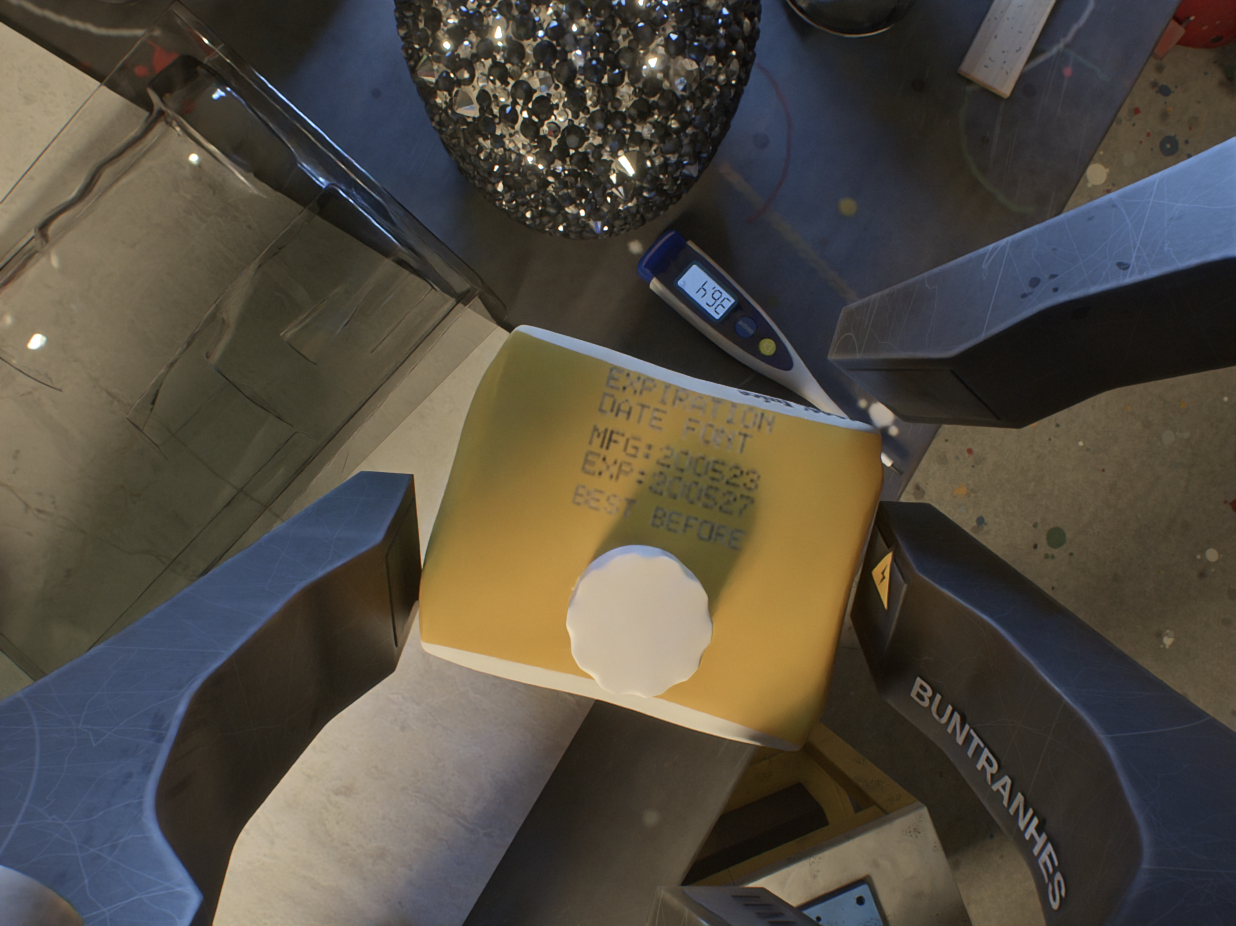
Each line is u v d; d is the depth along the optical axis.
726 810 1.048
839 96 0.335
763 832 0.950
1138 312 0.095
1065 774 0.095
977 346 0.102
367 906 0.296
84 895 0.065
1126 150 1.315
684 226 0.326
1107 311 0.096
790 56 0.334
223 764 0.093
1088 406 1.280
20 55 0.310
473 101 0.231
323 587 0.105
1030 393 0.112
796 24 0.336
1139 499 1.274
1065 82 0.342
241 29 0.319
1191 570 1.272
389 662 0.122
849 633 1.227
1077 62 0.343
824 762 0.973
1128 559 1.266
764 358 0.312
